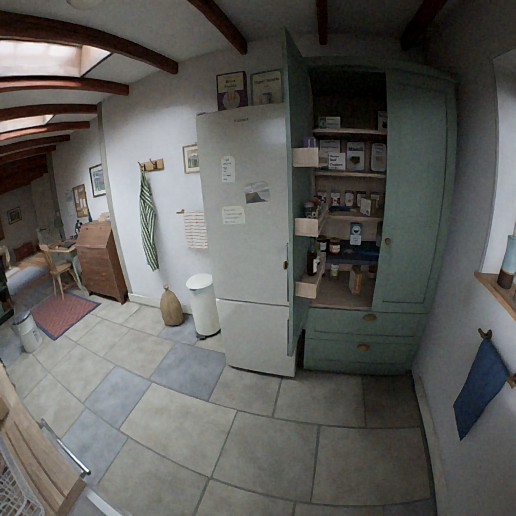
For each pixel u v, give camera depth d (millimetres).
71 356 1810
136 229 2380
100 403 1397
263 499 915
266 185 1216
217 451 1188
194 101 1720
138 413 1385
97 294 3025
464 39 594
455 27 621
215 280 1530
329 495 898
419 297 1275
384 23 990
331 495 896
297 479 1012
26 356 1630
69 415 1207
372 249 1592
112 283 2675
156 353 1989
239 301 1553
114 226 2465
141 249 2462
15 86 633
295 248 953
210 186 1300
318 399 1517
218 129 1165
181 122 1816
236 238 1377
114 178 2222
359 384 1585
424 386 1303
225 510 850
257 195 1249
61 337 2054
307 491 939
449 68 857
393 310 1347
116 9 658
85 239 2646
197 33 1196
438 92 838
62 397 1338
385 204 1145
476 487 423
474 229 894
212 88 1645
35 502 168
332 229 1811
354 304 1455
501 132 581
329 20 1094
